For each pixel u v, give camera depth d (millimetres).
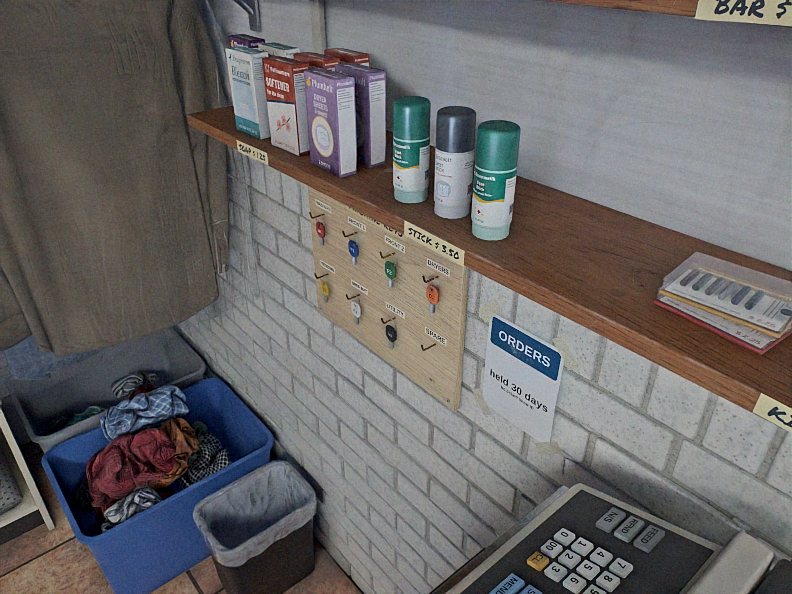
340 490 1565
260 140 846
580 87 642
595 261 545
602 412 777
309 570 1724
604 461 804
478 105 759
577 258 550
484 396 950
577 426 821
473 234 591
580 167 676
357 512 1523
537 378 841
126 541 1540
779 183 527
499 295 851
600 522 636
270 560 1574
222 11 1173
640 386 719
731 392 408
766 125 520
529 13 659
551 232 595
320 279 1208
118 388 2146
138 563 1605
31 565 1771
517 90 706
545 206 649
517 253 558
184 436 1714
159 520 1582
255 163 1291
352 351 1245
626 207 649
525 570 601
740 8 327
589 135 654
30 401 2059
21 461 1720
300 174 751
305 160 776
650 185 620
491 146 534
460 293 887
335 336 1281
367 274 1066
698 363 421
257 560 1536
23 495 1839
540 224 611
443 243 585
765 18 320
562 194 677
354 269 1094
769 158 527
